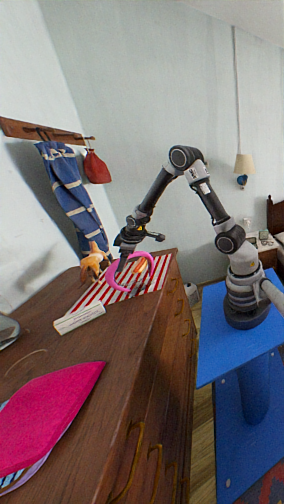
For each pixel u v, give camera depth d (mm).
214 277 1673
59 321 417
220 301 547
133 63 897
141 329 454
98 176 864
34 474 230
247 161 1224
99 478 231
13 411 270
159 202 1200
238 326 448
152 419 418
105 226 987
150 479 367
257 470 626
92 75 836
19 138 571
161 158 1117
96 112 889
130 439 326
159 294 580
